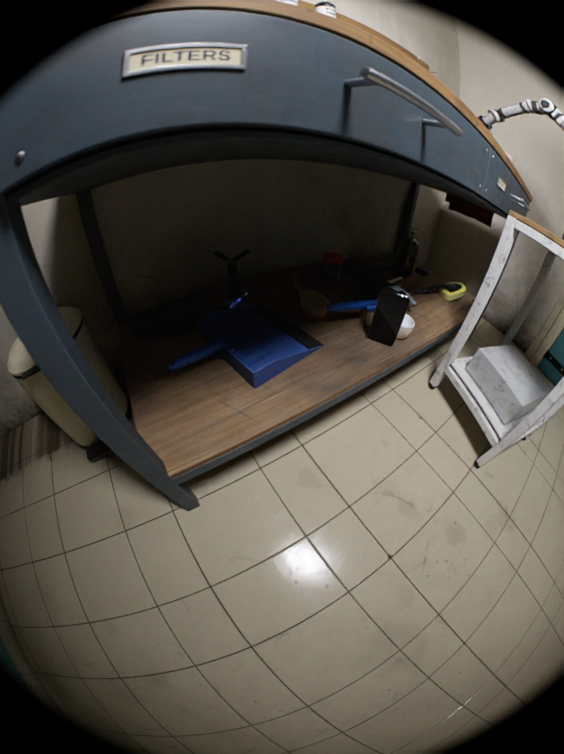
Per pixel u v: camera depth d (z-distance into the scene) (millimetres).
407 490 605
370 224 1018
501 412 576
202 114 93
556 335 811
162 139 105
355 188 830
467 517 531
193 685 232
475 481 604
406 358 655
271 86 91
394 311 575
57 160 62
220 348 557
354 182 805
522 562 387
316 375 571
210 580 444
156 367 573
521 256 866
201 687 232
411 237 862
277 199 729
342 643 340
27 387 390
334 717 170
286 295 809
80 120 50
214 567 467
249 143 168
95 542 452
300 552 504
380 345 655
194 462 421
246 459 664
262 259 885
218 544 506
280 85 92
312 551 505
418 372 911
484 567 417
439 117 114
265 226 789
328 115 126
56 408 466
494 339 1132
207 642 331
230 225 721
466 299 934
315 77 91
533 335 992
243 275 891
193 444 445
